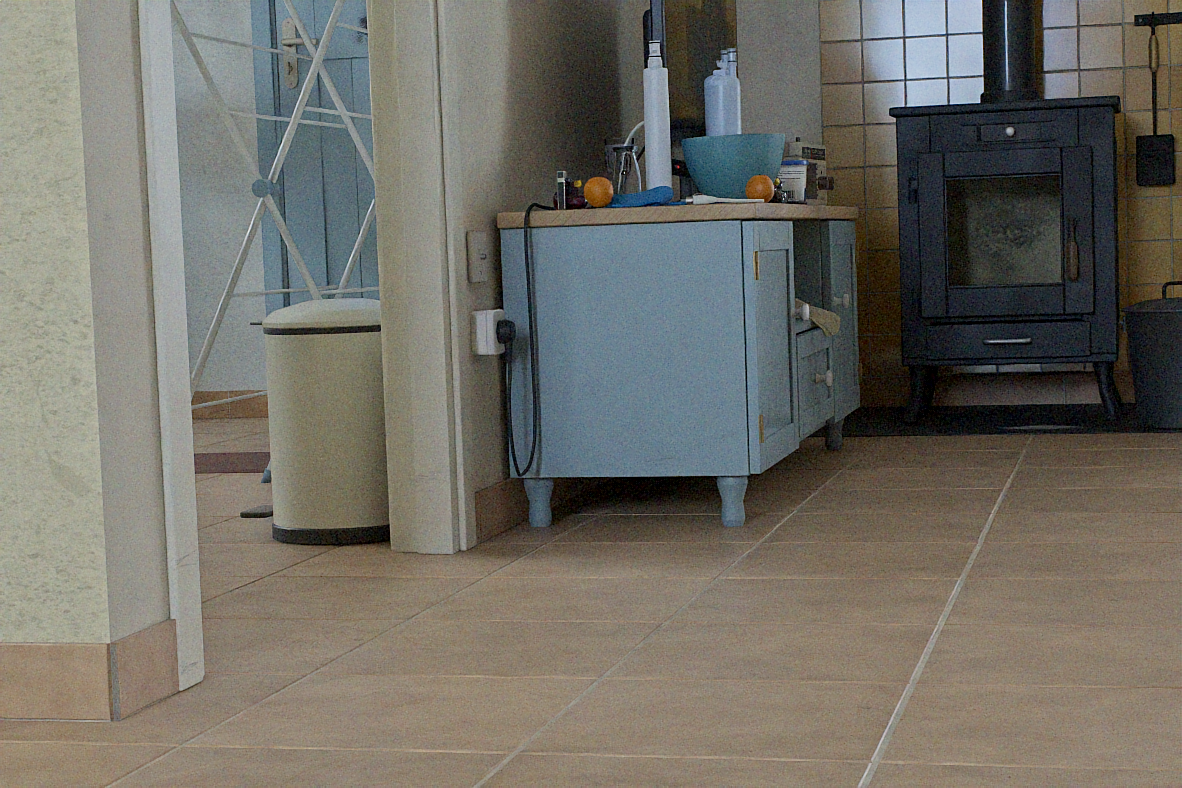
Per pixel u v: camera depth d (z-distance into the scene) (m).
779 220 3.767
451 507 3.256
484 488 3.419
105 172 2.181
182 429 2.317
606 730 2.050
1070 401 5.534
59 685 2.181
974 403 5.594
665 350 3.430
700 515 3.606
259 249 6.062
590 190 3.456
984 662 2.305
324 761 1.970
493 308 3.487
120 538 2.198
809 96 5.645
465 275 3.306
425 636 2.580
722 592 2.818
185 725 2.142
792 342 3.742
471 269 3.353
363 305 3.432
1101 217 4.982
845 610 2.651
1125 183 5.456
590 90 4.139
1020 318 5.046
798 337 3.821
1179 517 3.371
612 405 3.459
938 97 5.551
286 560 3.260
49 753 2.045
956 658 2.332
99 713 2.172
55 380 2.164
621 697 2.195
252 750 2.024
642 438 3.451
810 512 3.592
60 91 2.137
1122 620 2.520
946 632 2.483
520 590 2.896
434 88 3.213
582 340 3.462
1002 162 4.998
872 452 4.525
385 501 3.427
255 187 3.692
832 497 3.784
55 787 1.912
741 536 3.336
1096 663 2.280
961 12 5.519
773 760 1.910
